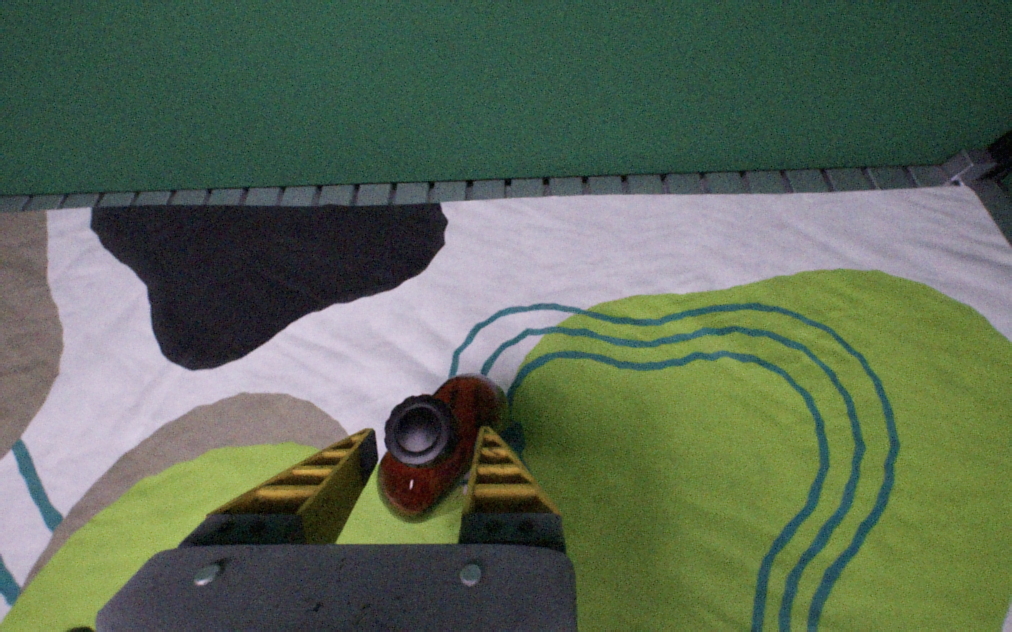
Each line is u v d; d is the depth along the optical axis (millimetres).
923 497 334
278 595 97
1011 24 339
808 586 311
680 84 388
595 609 311
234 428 384
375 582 100
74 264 476
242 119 422
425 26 338
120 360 420
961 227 447
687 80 384
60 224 504
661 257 446
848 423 362
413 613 92
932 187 472
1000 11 329
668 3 323
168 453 376
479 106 409
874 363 385
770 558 320
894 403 368
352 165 484
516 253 457
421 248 465
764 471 348
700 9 327
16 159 472
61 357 424
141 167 485
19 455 381
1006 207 457
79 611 325
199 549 112
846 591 309
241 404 394
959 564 313
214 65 368
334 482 159
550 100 404
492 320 421
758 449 356
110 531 349
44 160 474
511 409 380
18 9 324
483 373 397
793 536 326
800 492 340
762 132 442
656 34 345
